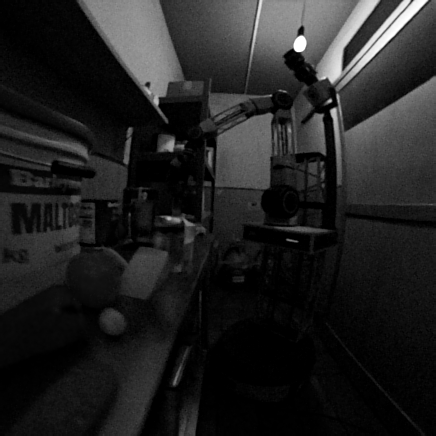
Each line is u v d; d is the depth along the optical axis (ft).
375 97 2.744
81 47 1.262
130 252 1.839
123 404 0.347
